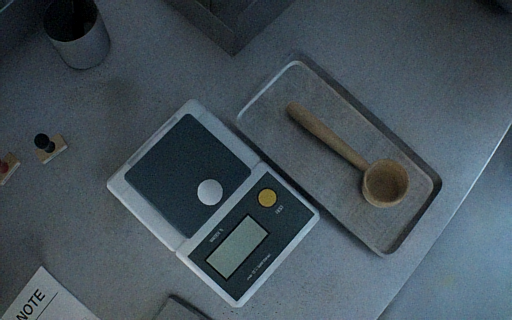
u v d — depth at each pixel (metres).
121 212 0.581
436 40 0.714
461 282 1.487
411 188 0.640
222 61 0.654
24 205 0.564
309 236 0.604
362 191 0.606
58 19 0.589
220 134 0.540
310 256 0.598
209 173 0.514
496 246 1.538
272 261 0.509
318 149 0.637
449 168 0.657
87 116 0.607
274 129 0.636
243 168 0.520
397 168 0.605
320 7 0.699
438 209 0.638
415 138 0.662
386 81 0.680
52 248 0.555
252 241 0.511
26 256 0.547
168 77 0.637
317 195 0.595
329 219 0.614
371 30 0.701
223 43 0.637
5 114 0.592
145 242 0.575
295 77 0.661
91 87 0.619
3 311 0.522
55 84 0.613
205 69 0.647
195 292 0.567
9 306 0.525
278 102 0.647
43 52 0.623
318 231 0.608
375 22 0.706
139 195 0.510
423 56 0.702
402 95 0.678
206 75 0.645
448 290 1.474
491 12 0.750
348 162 0.637
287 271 0.589
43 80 0.612
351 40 0.691
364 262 0.604
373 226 0.618
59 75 0.617
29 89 0.606
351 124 0.653
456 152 0.665
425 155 0.657
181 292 0.564
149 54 0.642
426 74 0.693
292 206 0.528
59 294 0.540
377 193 0.620
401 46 0.700
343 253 0.604
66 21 0.610
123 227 0.576
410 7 0.724
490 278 1.504
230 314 0.565
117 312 0.546
